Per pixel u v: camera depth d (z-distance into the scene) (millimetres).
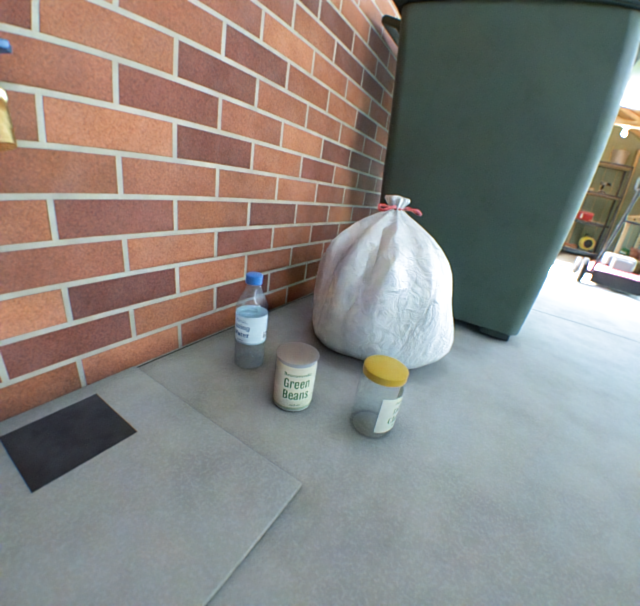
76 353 486
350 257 642
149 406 492
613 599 291
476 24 715
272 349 733
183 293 640
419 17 778
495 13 684
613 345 1103
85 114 388
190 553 304
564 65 649
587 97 647
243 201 702
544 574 323
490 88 753
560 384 762
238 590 285
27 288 398
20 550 270
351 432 515
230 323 803
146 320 583
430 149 887
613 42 575
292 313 949
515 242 845
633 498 433
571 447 539
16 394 423
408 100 872
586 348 1030
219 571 292
